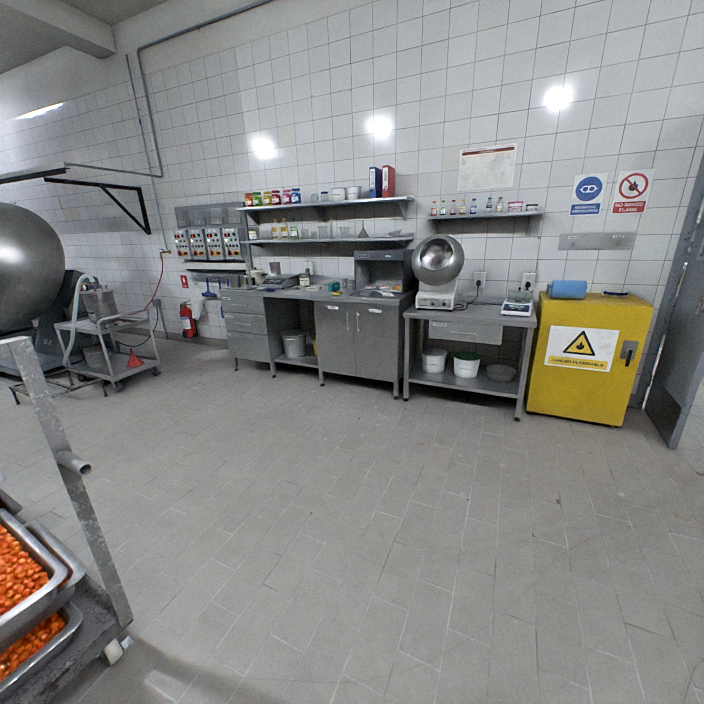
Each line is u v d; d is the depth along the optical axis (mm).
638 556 1502
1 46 3941
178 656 1192
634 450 2206
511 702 1052
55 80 4211
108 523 1759
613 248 2449
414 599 1353
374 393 3088
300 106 3059
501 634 1228
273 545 1607
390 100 2744
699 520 1674
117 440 2482
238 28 3069
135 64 3649
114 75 3811
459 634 1233
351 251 3302
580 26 2163
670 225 2287
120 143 4094
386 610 1317
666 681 1090
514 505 1797
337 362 3071
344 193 3019
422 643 1209
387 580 1430
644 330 2157
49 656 1004
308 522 1729
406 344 2752
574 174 2411
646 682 1088
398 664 1152
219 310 4301
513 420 2590
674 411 2190
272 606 1343
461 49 2450
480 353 3097
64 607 1080
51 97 4334
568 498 1833
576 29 2175
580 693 1067
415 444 2334
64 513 1832
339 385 3270
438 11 2436
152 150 3926
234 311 3396
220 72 3273
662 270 2379
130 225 4481
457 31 2427
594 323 2258
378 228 3119
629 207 2342
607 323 2228
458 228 2839
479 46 2403
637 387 2665
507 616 1285
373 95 2785
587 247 2511
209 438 2474
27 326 4768
